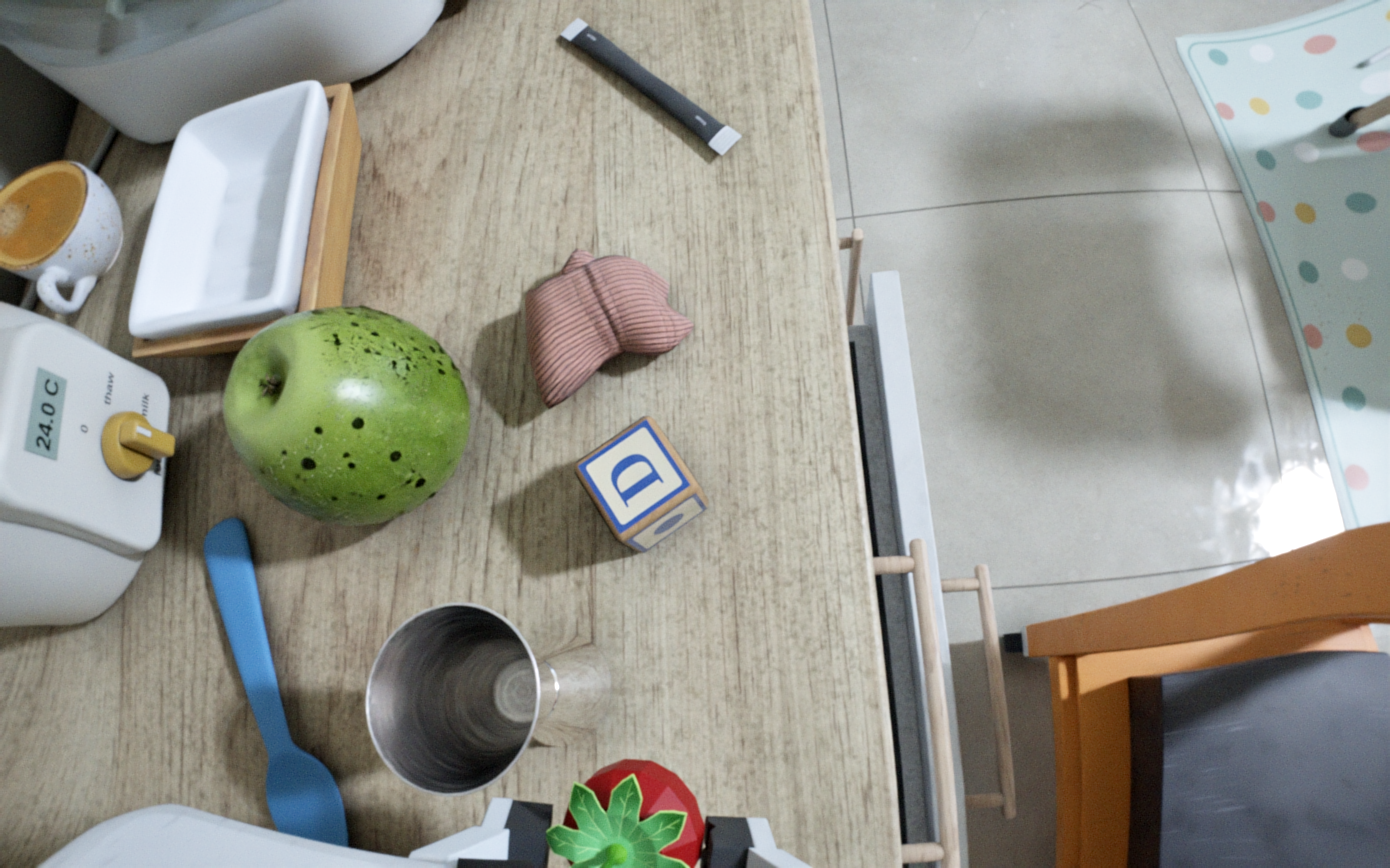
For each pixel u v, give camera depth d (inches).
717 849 6.70
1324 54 48.14
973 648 41.58
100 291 15.06
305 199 12.49
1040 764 39.41
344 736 11.57
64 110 17.40
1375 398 41.16
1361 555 12.06
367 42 13.99
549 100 14.34
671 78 14.06
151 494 12.15
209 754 11.79
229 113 13.16
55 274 13.48
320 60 13.96
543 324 11.74
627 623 11.41
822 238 12.69
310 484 10.10
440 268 13.66
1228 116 47.90
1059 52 51.19
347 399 9.88
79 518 10.30
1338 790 25.91
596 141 13.91
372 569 12.26
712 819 7.17
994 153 49.65
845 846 10.14
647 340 11.86
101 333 14.70
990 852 38.54
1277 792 26.12
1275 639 31.19
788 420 11.91
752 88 13.73
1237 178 46.55
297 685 11.91
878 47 53.31
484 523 12.19
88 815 11.80
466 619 8.62
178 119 14.72
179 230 13.07
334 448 9.91
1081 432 43.89
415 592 12.04
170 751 11.91
